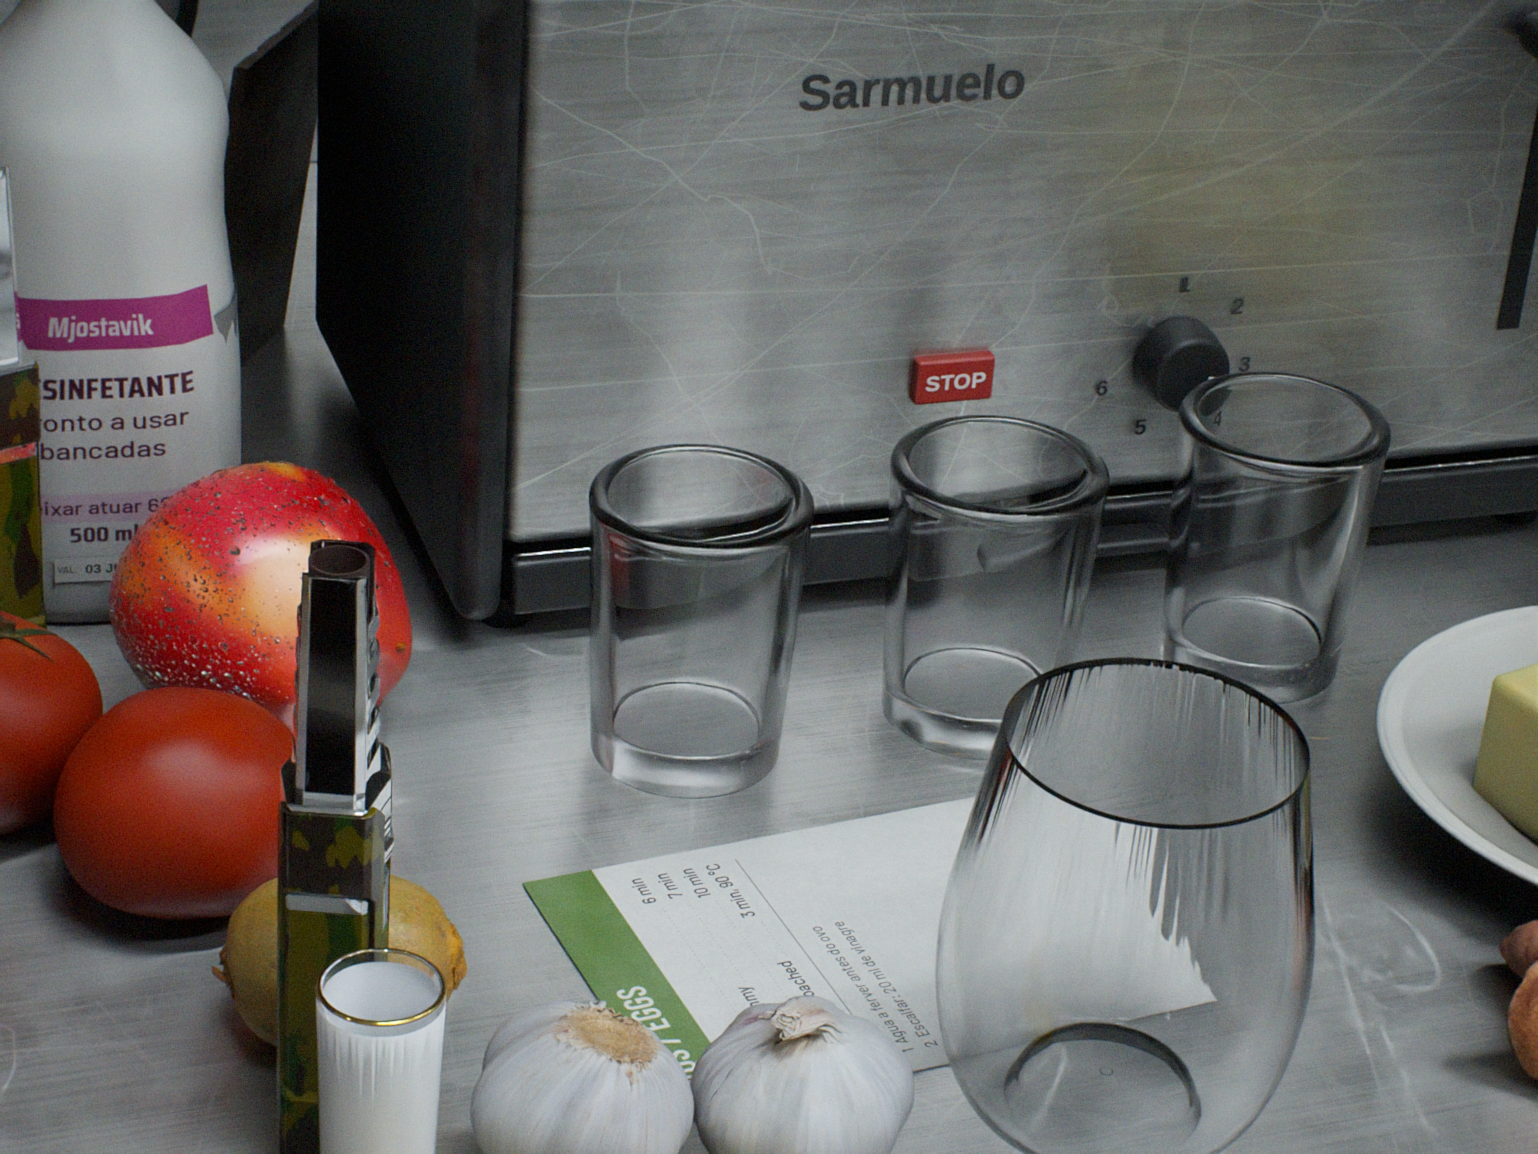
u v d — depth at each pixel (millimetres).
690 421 1038
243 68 1105
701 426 1040
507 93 964
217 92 998
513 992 911
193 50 997
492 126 968
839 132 1007
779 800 995
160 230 993
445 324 1018
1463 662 1054
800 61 993
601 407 1027
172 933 922
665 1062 823
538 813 981
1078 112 1028
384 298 1090
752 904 950
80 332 1001
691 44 980
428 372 1044
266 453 1146
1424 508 1132
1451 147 1074
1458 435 1127
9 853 947
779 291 1026
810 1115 824
